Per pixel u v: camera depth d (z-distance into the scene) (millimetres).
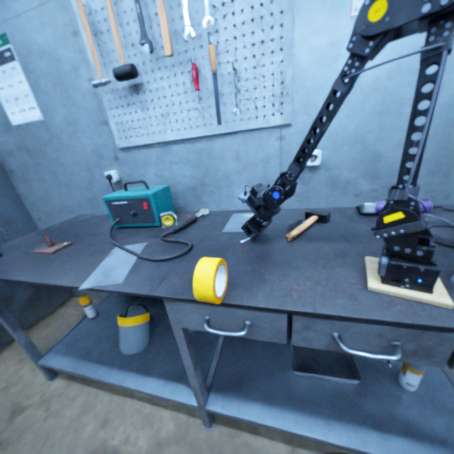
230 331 582
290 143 934
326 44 761
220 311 556
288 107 863
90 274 679
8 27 1034
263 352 1063
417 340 436
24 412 1095
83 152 1245
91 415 1046
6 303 1483
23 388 1215
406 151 386
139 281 609
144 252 785
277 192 588
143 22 824
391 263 437
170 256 704
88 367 1098
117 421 1009
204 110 953
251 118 917
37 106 1186
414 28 355
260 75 840
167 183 1189
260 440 886
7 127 1312
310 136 494
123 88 1006
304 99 850
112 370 1067
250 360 1032
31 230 1632
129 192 1022
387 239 440
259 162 1006
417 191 403
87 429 993
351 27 725
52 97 1140
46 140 1277
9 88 1182
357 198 963
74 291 1962
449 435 709
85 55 997
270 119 900
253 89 868
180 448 892
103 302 1582
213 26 810
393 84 761
